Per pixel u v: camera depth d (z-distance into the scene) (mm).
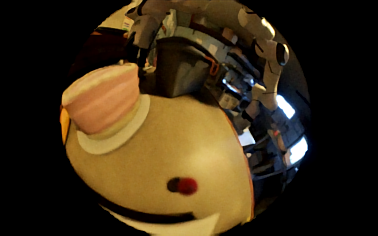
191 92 237
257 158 577
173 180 54
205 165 78
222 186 54
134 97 89
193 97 212
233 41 691
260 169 406
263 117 1593
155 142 84
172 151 83
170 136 98
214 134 127
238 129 427
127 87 62
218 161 86
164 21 253
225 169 77
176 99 174
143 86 176
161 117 118
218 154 96
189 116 143
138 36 58
